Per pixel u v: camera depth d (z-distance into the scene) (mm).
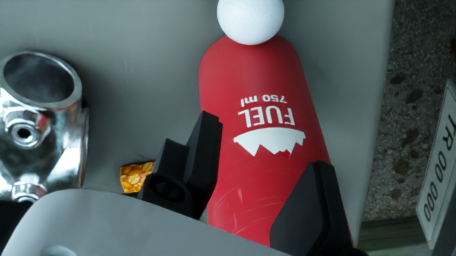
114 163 474
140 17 388
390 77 1370
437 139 848
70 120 379
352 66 426
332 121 461
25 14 378
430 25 1276
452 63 1352
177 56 411
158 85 427
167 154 157
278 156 299
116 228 91
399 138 1504
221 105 347
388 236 1674
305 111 340
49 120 364
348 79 434
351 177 504
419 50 1322
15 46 394
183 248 93
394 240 1661
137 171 466
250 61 366
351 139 475
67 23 386
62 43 396
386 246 1646
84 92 426
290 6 390
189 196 134
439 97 1421
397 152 1538
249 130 318
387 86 1388
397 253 1653
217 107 350
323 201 157
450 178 805
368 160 494
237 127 324
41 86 410
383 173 1587
